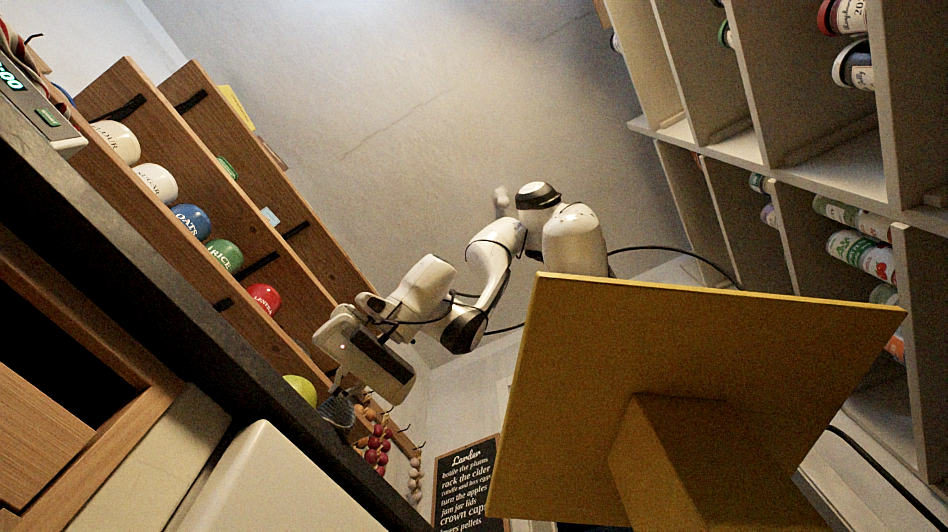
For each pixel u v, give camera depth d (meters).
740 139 1.098
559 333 0.364
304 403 0.554
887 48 0.539
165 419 0.440
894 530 0.934
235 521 0.404
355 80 1.747
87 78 1.215
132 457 0.396
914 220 0.639
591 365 0.380
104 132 0.971
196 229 1.093
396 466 1.690
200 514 0.391
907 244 0.666
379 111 1.802
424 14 1.638
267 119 1.820
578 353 0.374
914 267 0.684
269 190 1.529
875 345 0.368
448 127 1.831
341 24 1.654
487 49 1.693
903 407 1.079
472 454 1.741
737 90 1.112
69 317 0.395
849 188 0.743
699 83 1.105
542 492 0.463
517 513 0.481
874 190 0.708
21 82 0.624
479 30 1.663
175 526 0.411
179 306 0.452
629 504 0.380
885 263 0.779
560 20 1.646
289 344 1.112
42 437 0.336
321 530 0.491
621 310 0.353
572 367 0.381
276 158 1.722
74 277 0.431
